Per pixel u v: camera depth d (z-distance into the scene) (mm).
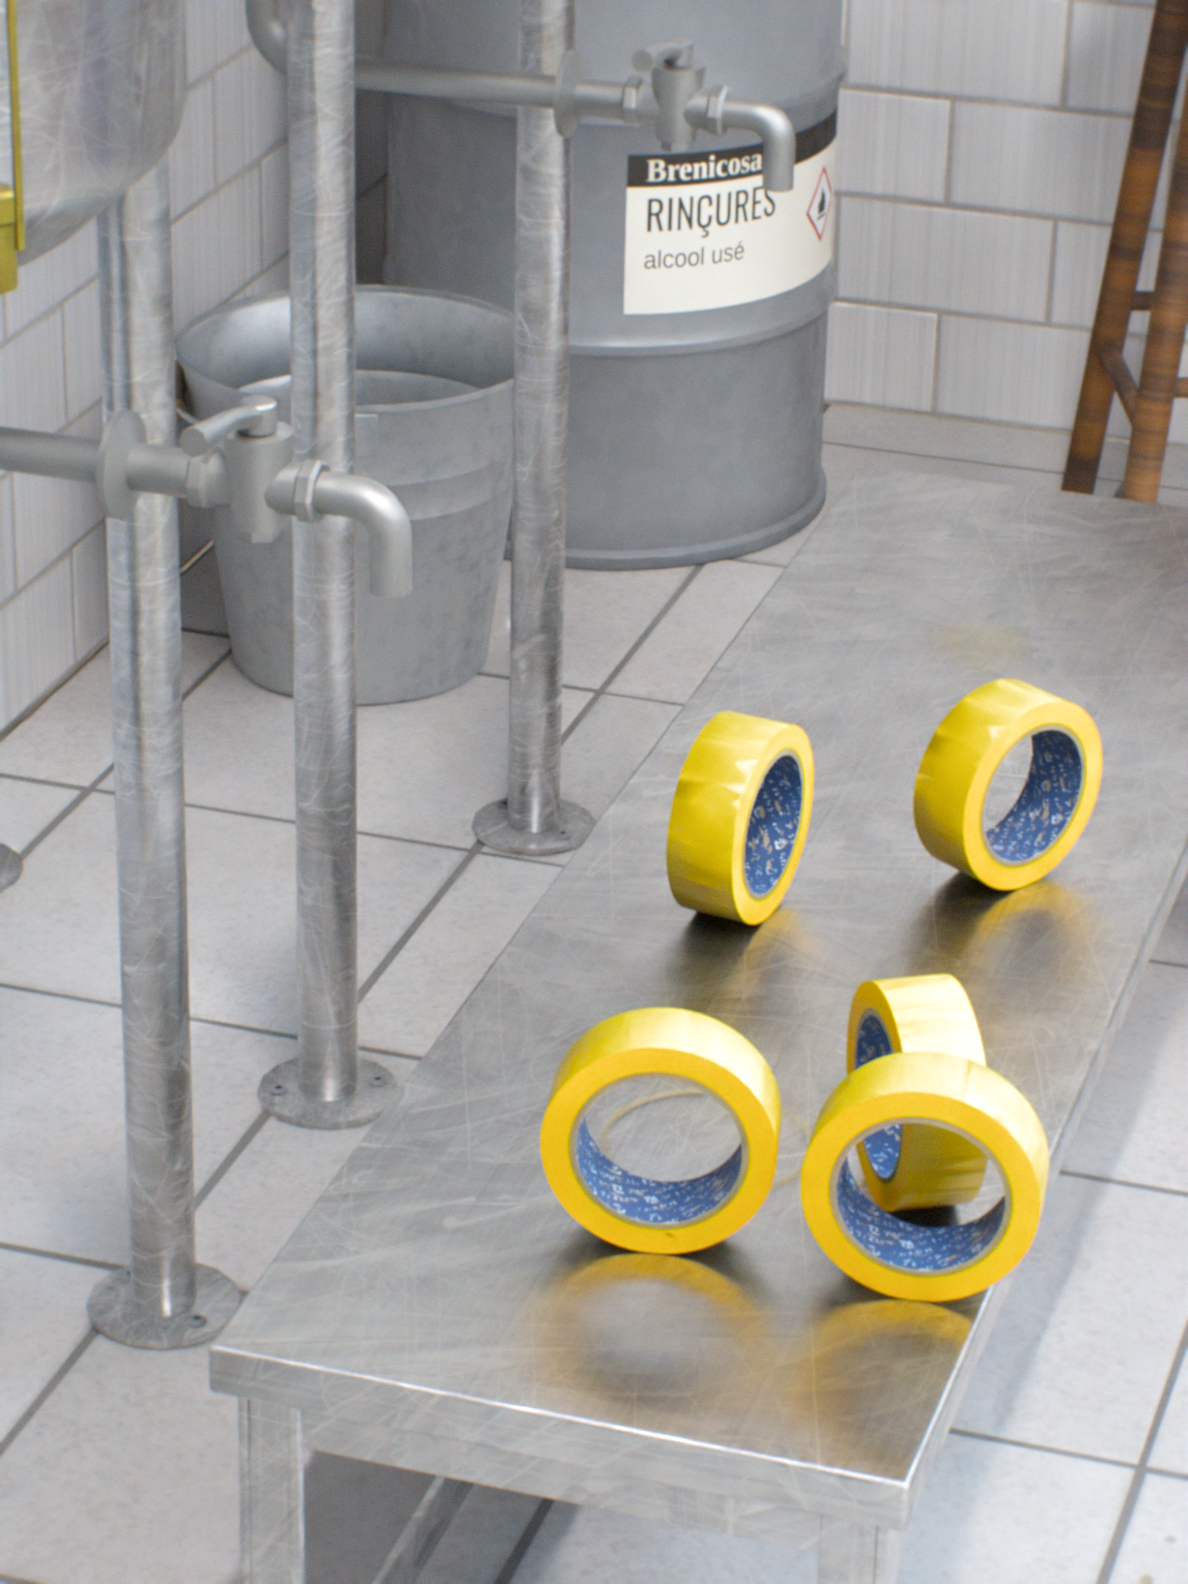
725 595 3388
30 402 3068
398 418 3037
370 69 2542
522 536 2867
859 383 3795
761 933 2188
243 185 3414
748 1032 2088
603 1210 1888
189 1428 2285
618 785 3052
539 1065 2053
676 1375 1804
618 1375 1803
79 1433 2278
